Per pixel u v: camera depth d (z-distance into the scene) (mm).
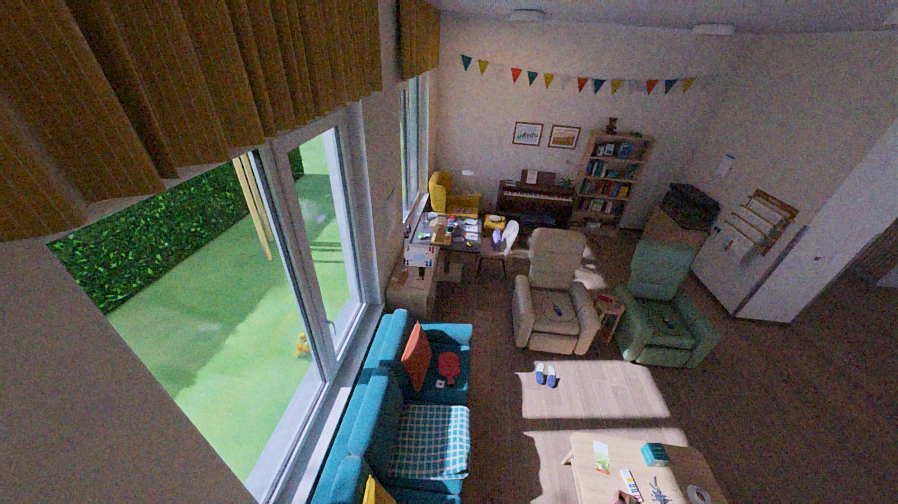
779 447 2842
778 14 2465
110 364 700
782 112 3796
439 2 3417
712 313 4291
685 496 2100
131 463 770
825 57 3379
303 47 1133
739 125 4406
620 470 2194
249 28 863
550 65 4719
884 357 3827
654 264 3514
